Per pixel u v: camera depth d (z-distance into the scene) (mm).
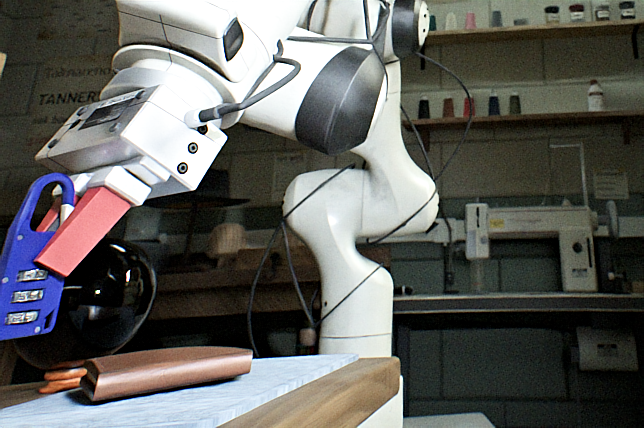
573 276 2104
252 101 390
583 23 2643
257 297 2027
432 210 1065
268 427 339
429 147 2661
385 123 1030
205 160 411
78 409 424
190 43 410
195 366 453
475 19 2766
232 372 464
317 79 538
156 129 389
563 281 2113
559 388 2328
